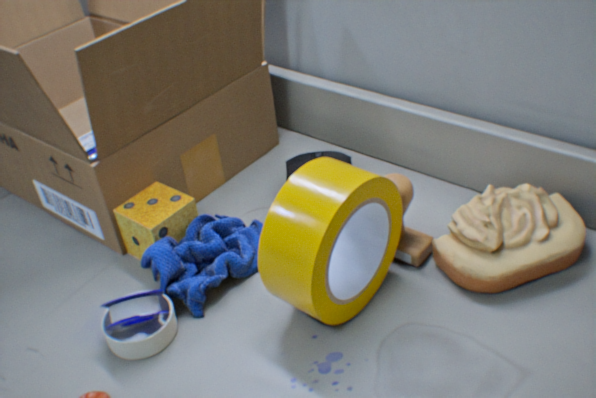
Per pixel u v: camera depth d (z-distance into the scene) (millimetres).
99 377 502
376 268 529
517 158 590
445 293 535
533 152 576
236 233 594
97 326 545
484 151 609
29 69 491
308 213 461
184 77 599
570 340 485
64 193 627
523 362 473
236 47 639
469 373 470
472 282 521
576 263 548
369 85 683
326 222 452
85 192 594
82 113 851
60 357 522
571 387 452
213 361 503
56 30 830
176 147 626
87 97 520
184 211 586
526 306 515
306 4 681
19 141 631
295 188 476
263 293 557
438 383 466
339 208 455
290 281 470
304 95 723
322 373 483
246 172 708
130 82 549
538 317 505
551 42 536
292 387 476
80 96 885
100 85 525
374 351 495
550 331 493
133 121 572
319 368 487
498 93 591
